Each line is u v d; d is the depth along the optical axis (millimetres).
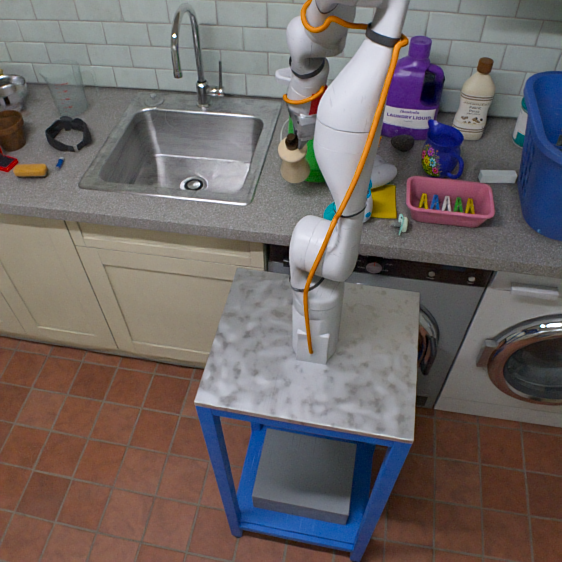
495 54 1518
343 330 1140
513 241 1324
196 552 1734
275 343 1125
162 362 2206
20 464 1942
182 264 1600
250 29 1606
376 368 1078
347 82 702
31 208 1478
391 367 1079
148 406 2079
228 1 1555
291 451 1686
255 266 1542
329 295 945
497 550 1699
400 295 1194
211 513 1813
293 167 1298
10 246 1713
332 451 1681
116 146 1645
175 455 1951
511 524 1749
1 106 1705
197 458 1941
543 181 1216
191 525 1789
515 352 1592
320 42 858
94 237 1596
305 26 806
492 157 1539
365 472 1735
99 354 2241
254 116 1706
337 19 717
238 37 1633
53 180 1542
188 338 1920
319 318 979
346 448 1685
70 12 1669
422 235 1347
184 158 1860
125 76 1812
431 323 1594
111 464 1933
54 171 1569
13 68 1868
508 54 1510
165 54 1722
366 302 1185
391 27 647
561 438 1931
